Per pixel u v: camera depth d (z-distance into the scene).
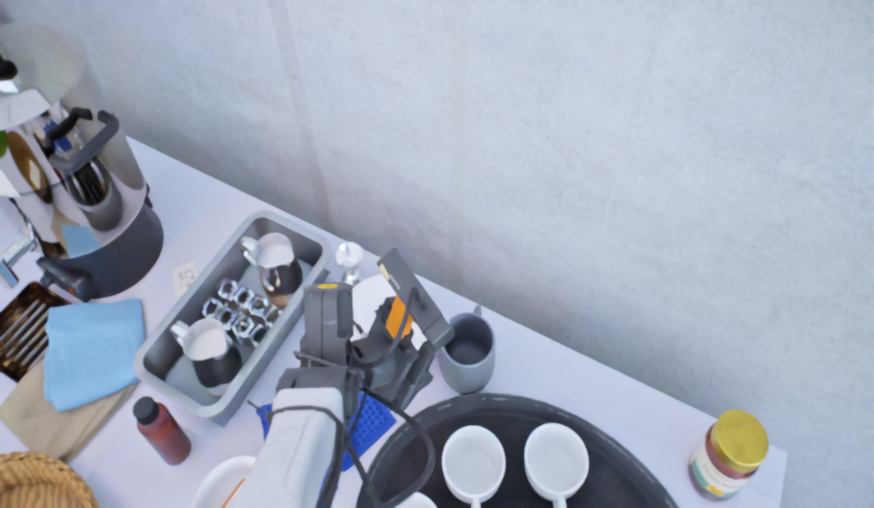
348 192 1.232
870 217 0.717
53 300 1.034
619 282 1.013
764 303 0.891
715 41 0.679
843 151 0.687
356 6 0.905
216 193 1.172
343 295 0.674
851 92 0.643
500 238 1.085
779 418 1.031
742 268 0.872
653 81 0.746
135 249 1.036
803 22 0.622
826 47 0.628
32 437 0.888
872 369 0.865
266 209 1.149
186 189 1.179
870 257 0.750
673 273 0.943
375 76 0.980
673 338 1.042
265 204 1.156
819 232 0.767
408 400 0.773
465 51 0.852
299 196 1.335
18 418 0.901
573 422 0.892
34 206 0.860
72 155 0.846
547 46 0.785
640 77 0.750
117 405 0.921
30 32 0.845
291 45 1.031
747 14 0.643
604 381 0.945
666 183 0.835
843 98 0.651
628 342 1.104
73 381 0.917
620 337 1.105
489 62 0.844
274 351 0.967
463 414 0.911
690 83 0.725
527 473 0.810
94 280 1.014
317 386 0.604
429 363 0.751
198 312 0.987
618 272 0.997
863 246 0.746
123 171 0.946
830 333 0.860
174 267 1.075
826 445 1.018
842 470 1.039
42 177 0.834
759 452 0.755
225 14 1.053
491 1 0.781
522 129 0.892
